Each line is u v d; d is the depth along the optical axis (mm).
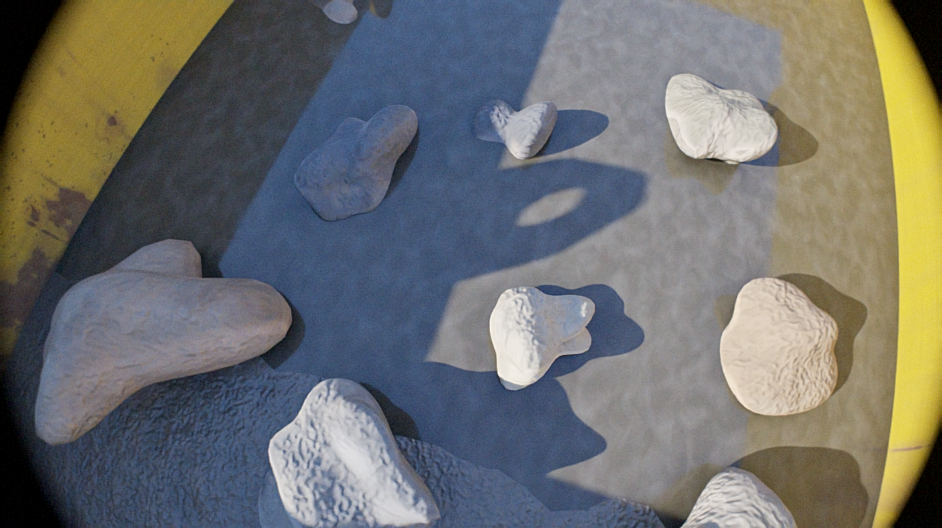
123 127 419
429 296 381
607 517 324
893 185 428
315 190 382
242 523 309
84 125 372
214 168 422
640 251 397
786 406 332
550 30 485
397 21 487
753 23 500
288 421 342
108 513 303
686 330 374
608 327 374
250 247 395
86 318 257
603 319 376
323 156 382
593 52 475
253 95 452
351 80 458
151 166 423
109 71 379
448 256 394
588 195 416
